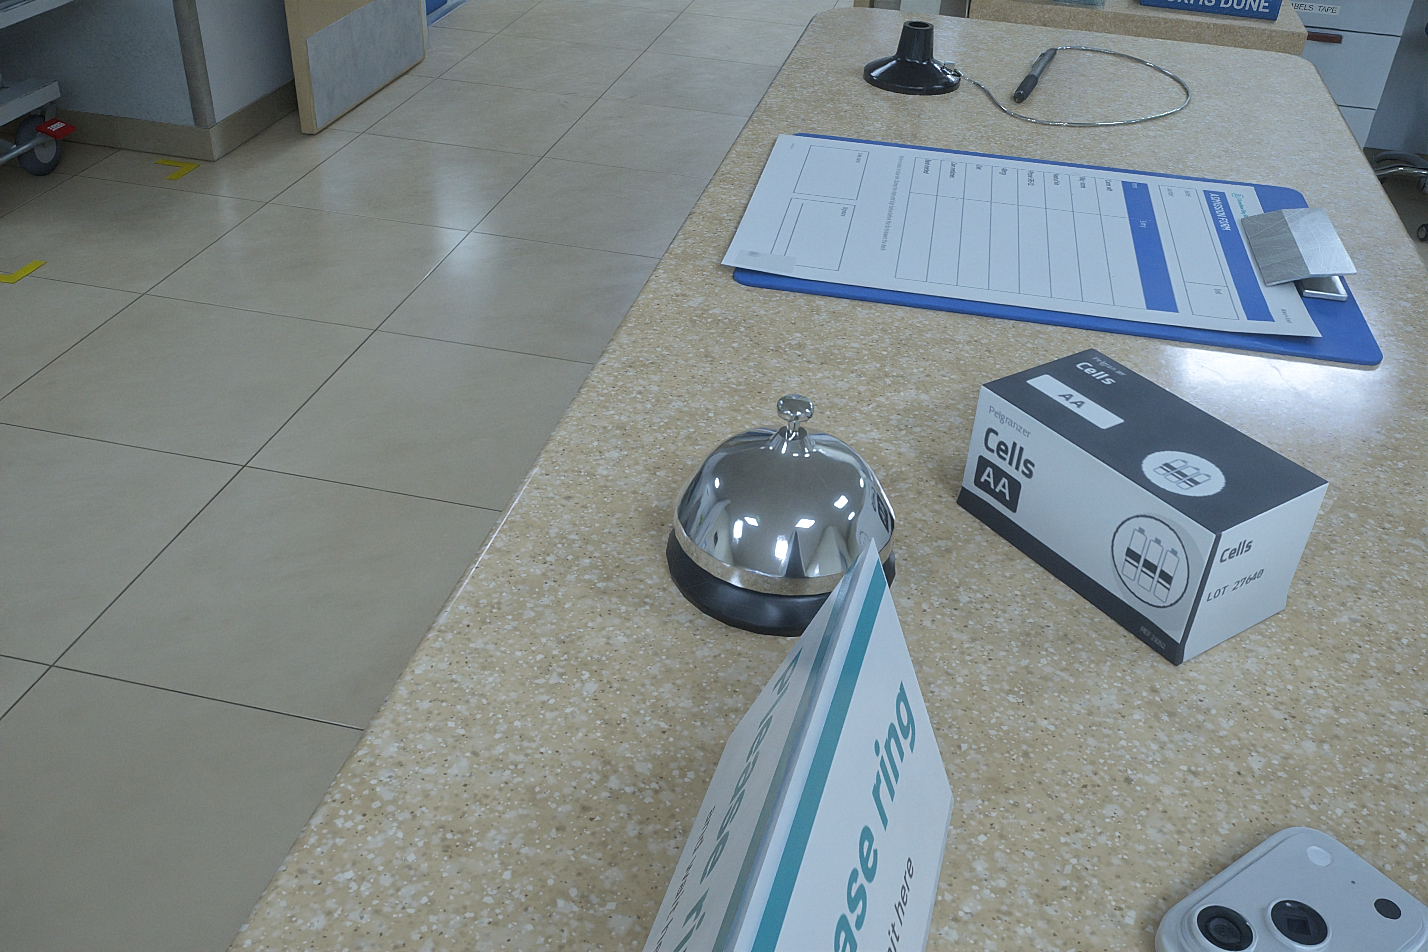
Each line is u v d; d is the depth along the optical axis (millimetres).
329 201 3658
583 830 367
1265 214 749
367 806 370
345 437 2666
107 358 2880
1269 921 337
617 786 381
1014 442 472
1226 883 348
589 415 550
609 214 3683
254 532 2389
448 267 3347
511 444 2676
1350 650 448
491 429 2720
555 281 3312
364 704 2041
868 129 867
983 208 753
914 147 834
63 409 2699
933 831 356
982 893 356
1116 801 386
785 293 656
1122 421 460
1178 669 436
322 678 2084
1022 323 642
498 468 2602
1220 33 2257
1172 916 342
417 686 411
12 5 3150
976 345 620
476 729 397
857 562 342
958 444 546
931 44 940
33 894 1721
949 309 647
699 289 655
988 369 601
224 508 2445
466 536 2412
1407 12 3458
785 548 427
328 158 3928
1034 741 404
